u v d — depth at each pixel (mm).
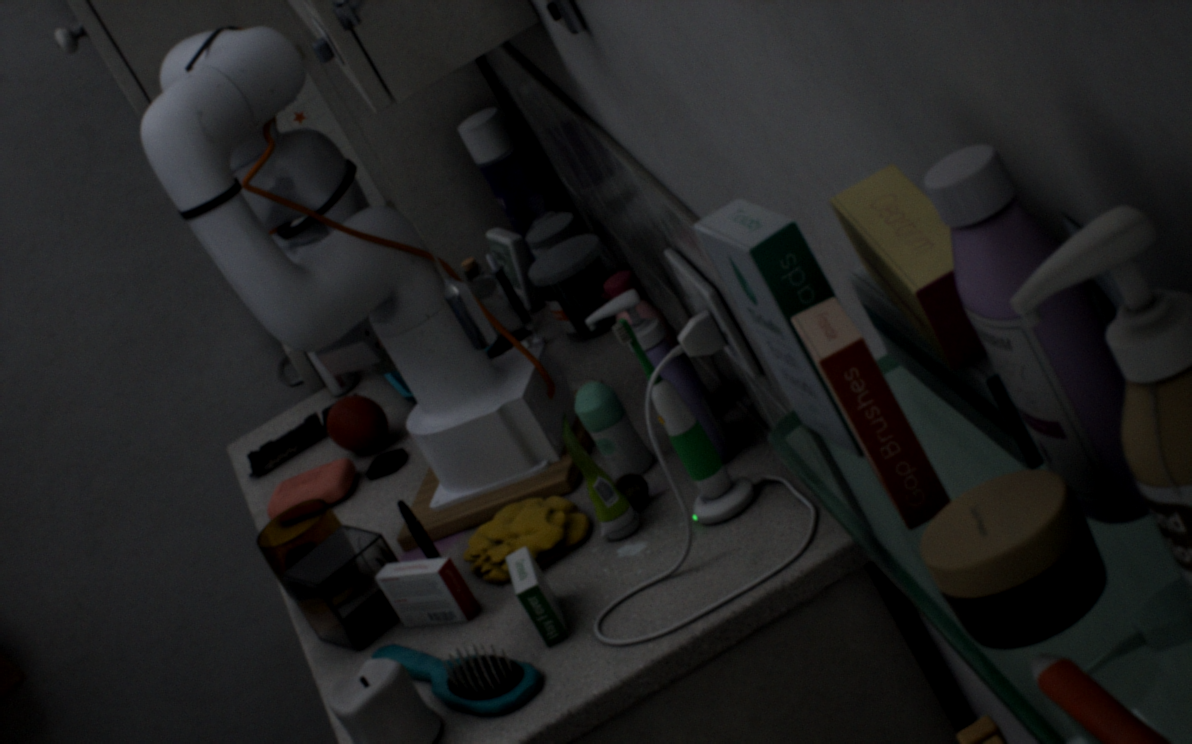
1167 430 955
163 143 2778
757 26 1673
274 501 3167
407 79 2690
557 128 3055
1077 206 1213
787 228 1258
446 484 2972
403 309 2898
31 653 3955
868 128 1537
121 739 4017
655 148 2448
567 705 2538
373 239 2862
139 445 3909
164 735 4029
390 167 3416
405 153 3416
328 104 3380
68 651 3966
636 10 2092
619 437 2839
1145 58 1006
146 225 3830
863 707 2604
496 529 2816
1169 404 954
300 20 3346
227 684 4029
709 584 2600
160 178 2809
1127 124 1073
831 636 2578
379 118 3397
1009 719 2400
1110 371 1114
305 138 2946
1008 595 1087
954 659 2521
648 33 2101
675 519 2739
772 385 2545
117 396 3884
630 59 2275
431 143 3419
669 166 2428
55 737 3995
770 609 2544
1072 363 1108
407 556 2954
